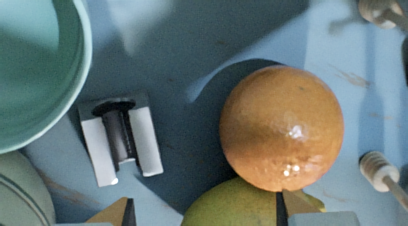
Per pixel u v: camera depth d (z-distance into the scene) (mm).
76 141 443
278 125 385
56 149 443
